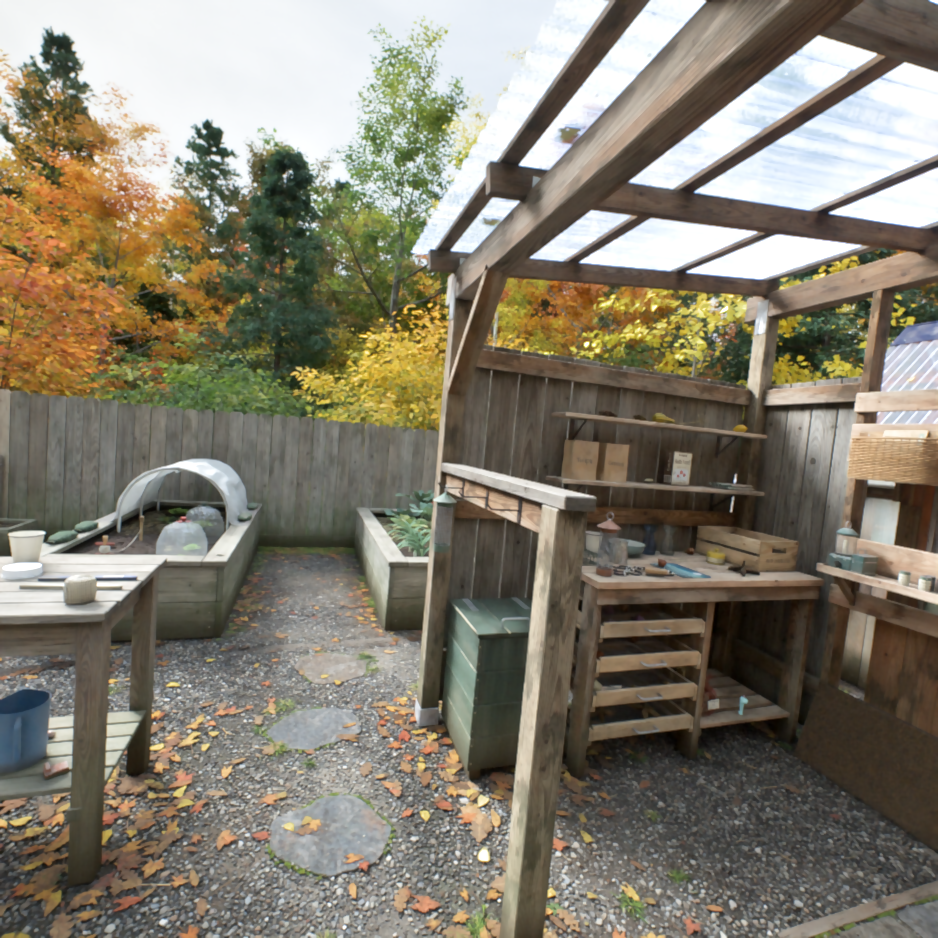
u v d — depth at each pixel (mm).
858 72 1116
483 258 1840
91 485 4858
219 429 5174
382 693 2572
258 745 2076
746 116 1301
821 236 1876
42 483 4730
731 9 762
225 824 1655
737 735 2474
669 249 2318
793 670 2426
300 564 4857
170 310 32497
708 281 2632
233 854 1540
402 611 3420
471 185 1667
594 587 1992
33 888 1370
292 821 1682
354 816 1727
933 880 1680
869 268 2264
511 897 1285
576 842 1700
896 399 2109
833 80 1178
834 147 1482
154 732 2102
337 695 2520
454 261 2187
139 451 4961
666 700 2354
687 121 915
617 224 2028
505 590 2484
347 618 3573
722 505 2883
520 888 1248
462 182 1613
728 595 2181
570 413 2298
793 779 2166
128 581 1589
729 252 2296
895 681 2236
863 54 1097
